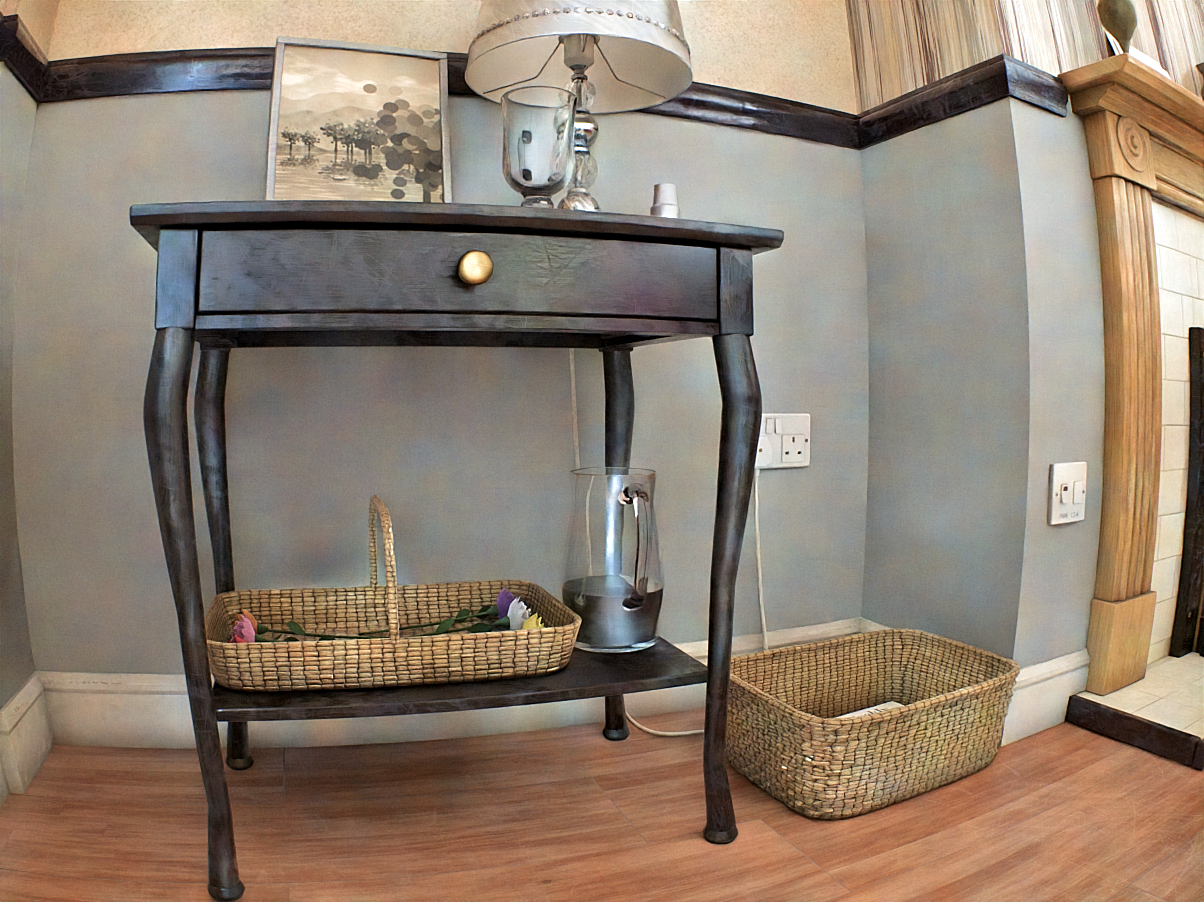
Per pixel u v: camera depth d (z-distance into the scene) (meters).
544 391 1.191
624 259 0.777
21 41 0.761
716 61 1.255
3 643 0.844
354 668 0.770
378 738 1.118
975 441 1.129
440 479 1.148
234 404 1.050
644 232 0.764
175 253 0.641
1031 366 1.020
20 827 0.709
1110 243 1.048
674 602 1.275
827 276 1.339
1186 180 1.117
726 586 0.838
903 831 0.831
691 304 0.802
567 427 1.205
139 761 0.957
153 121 0.981
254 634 0.826
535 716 1.193
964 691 0.911
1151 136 1.069
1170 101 0.970
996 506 1.087
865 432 1.378
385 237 0.704
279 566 1.079
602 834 0.875
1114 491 1.067
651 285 0.787
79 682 0.971
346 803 0.923
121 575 1.004
